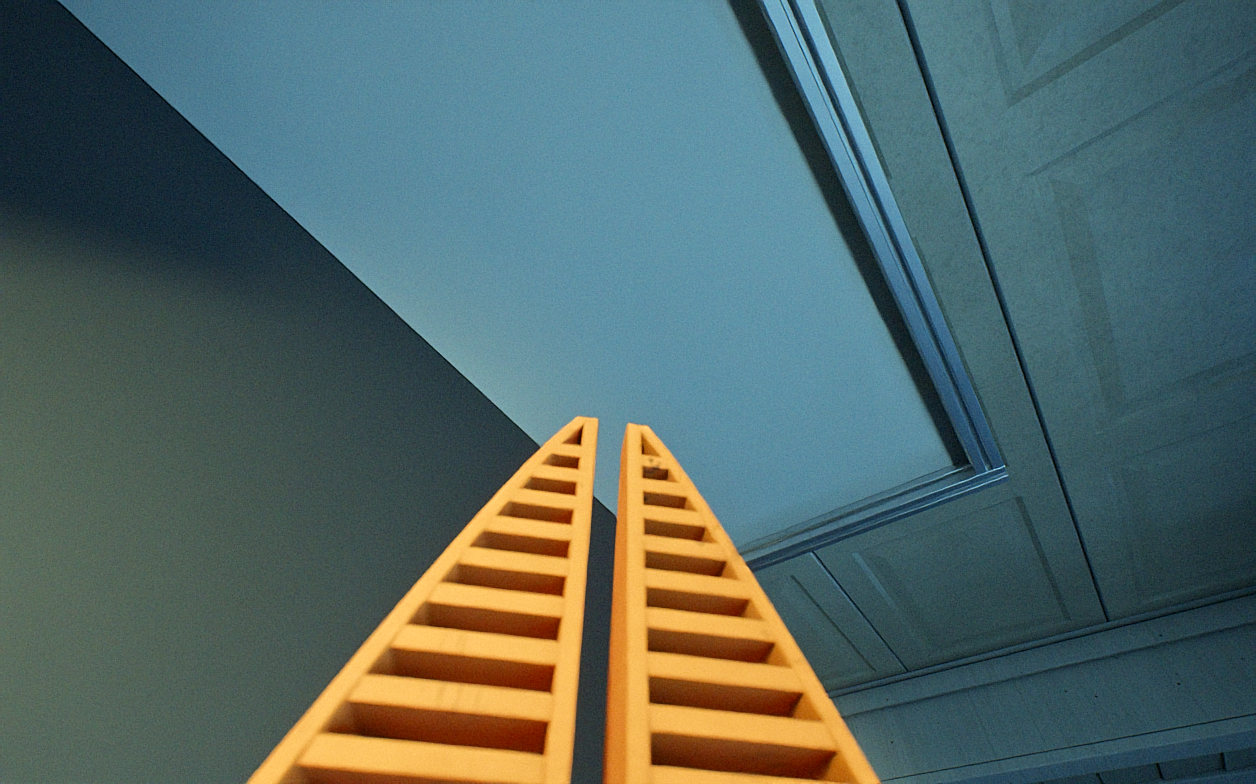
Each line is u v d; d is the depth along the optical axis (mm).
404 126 642
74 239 489
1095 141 678
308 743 68
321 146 658
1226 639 1190
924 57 627
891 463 953
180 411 498
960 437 861
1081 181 704
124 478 442
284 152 664
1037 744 1262
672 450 951
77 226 496
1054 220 740
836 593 1282
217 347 554
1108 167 693
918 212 734
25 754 338
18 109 498
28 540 380
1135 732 1181
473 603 88
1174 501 1054
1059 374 883
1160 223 733
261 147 661
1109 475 1021
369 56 599
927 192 717
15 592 364
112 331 481
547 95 617
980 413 828
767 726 79
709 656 95
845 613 1332
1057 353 860
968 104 654
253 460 533
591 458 121
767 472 977
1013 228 742
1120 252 759
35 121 506
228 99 630
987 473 906
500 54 594
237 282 606
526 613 88
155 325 514
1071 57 626
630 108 622
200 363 533
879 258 682
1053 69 633
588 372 853
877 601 1295
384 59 600
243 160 672
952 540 1149
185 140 631
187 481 478
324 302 696
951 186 712
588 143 647
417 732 79
